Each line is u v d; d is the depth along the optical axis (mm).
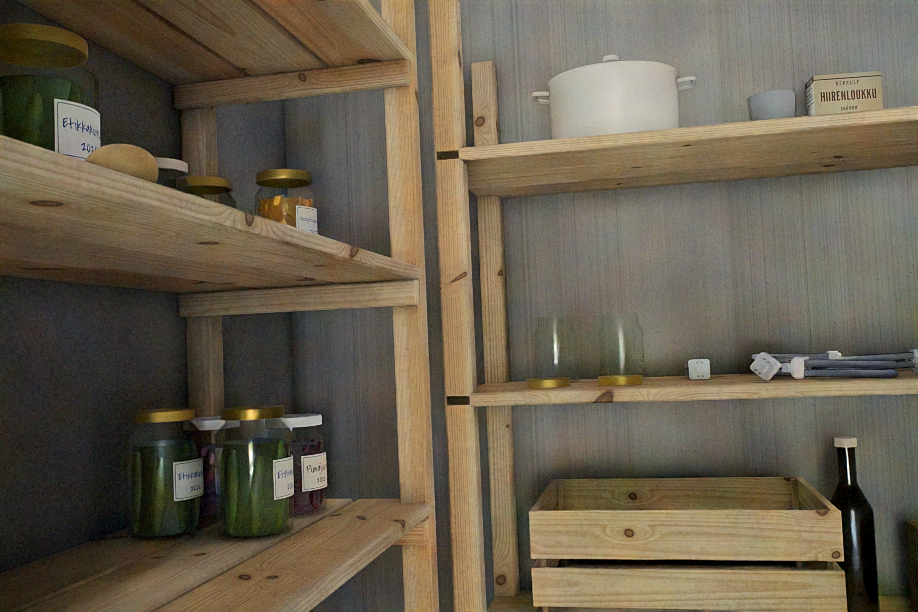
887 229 1627
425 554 1327
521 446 1754
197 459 1176
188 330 1427
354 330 1839
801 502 1553
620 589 1347
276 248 884
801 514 1296
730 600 1312
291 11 1146
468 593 1361
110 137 1262
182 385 1420
